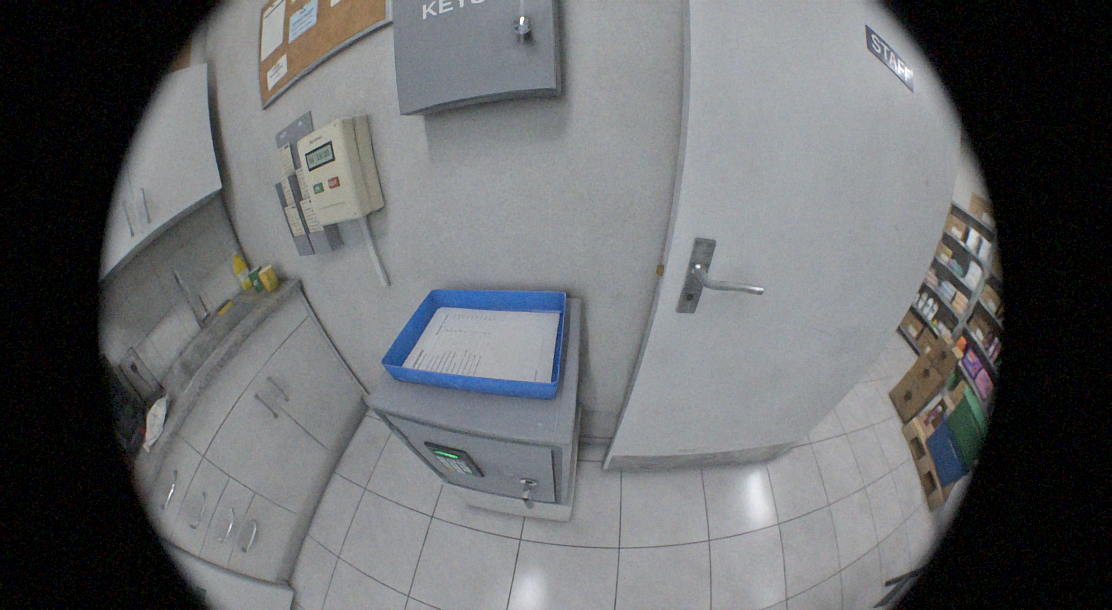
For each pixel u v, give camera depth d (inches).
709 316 19.50
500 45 11.23
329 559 23.11
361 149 17.64
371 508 33.79
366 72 14.14
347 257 27.57
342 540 27.09
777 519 27.69
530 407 16.68
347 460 40.68
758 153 11.45
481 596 24.42
